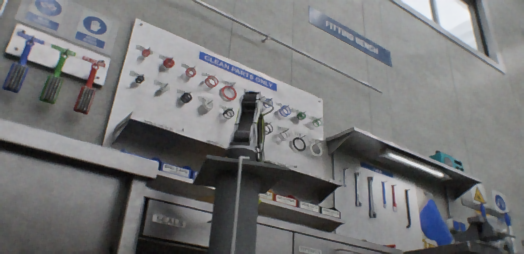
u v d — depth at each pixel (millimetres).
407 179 3088
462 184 3356
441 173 3052
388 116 3274
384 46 3635
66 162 1113
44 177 1071
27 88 1814
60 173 1096
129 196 1158
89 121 1914
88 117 1919
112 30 2159
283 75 2767
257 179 1318
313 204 2233
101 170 1158
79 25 2063
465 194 3483
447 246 1879
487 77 4632
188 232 1438
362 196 2744
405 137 3299
